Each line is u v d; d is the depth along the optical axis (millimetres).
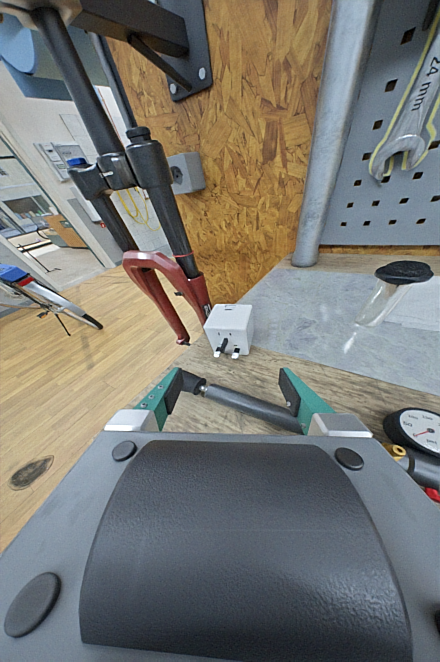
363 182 319
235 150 376
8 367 1591
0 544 740
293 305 310
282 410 164
